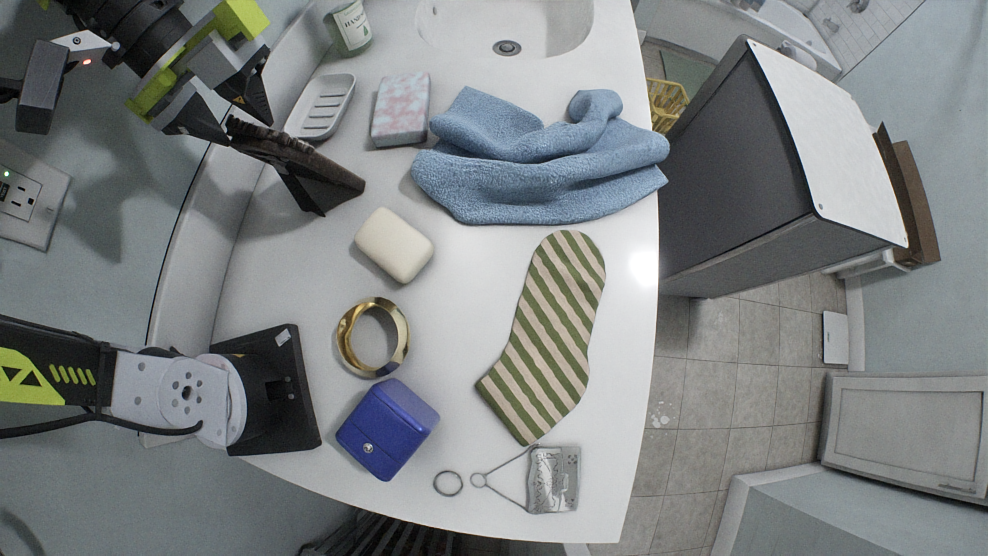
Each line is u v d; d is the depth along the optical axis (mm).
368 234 299
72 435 105
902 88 662
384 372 275
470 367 297
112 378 97
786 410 1056
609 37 412
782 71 406
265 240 327
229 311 306
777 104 383
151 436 191
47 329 69
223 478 309
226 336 298
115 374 102
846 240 400
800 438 1017
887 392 659
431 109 368
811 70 423
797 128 368
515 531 257
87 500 99
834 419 905
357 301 293
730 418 1061
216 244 292
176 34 104
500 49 577
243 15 109
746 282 805
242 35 122
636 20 1388
